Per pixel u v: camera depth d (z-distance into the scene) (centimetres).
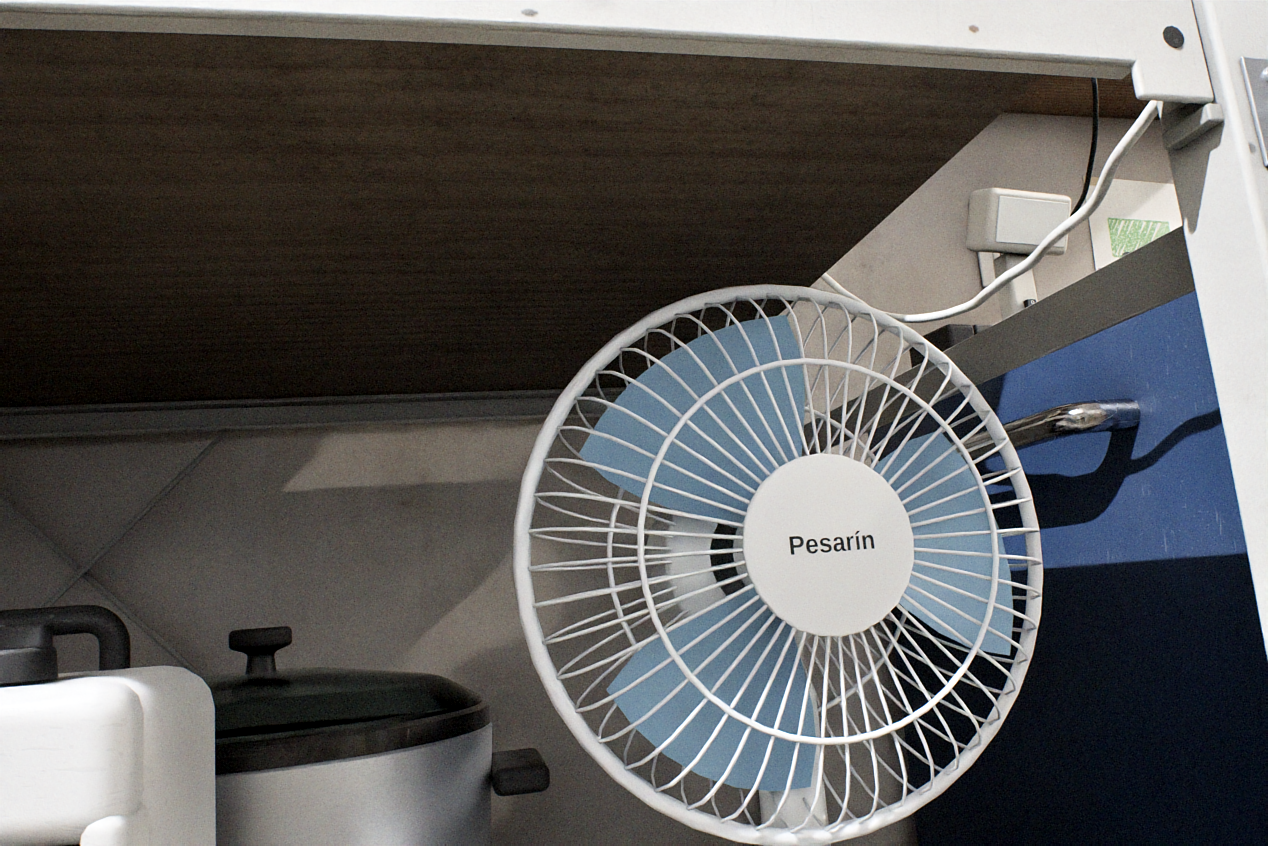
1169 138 34.9
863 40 30.5
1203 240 34.4
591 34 28.9
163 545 85.1
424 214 46.8
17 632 30.5
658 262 56.3
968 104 39.9
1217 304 33.9
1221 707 52.6
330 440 90.1
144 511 80.8
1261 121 32.7
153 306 56.6
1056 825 67.9
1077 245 112.7
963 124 41.7
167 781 31.3
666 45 29.8
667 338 73.3
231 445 88.1
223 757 47.4
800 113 39.6
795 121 40.3
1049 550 67.8
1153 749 58.0
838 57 31.2
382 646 87.2
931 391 60.2
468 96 36.2
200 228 46.1
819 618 38.0
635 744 90.2
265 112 36.1
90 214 43.5
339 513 88.9
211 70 33.0
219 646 84.3
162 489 81.5
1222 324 33.7
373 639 87.2
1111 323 43.6
